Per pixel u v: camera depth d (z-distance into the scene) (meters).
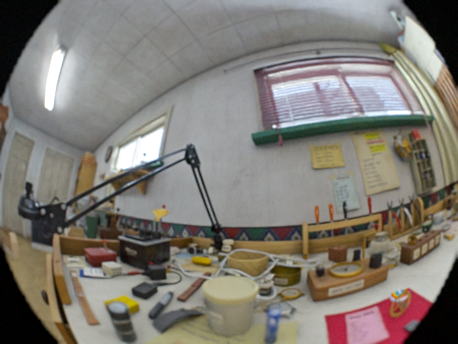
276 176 0.633
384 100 0.408
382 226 0.324
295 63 0.695
